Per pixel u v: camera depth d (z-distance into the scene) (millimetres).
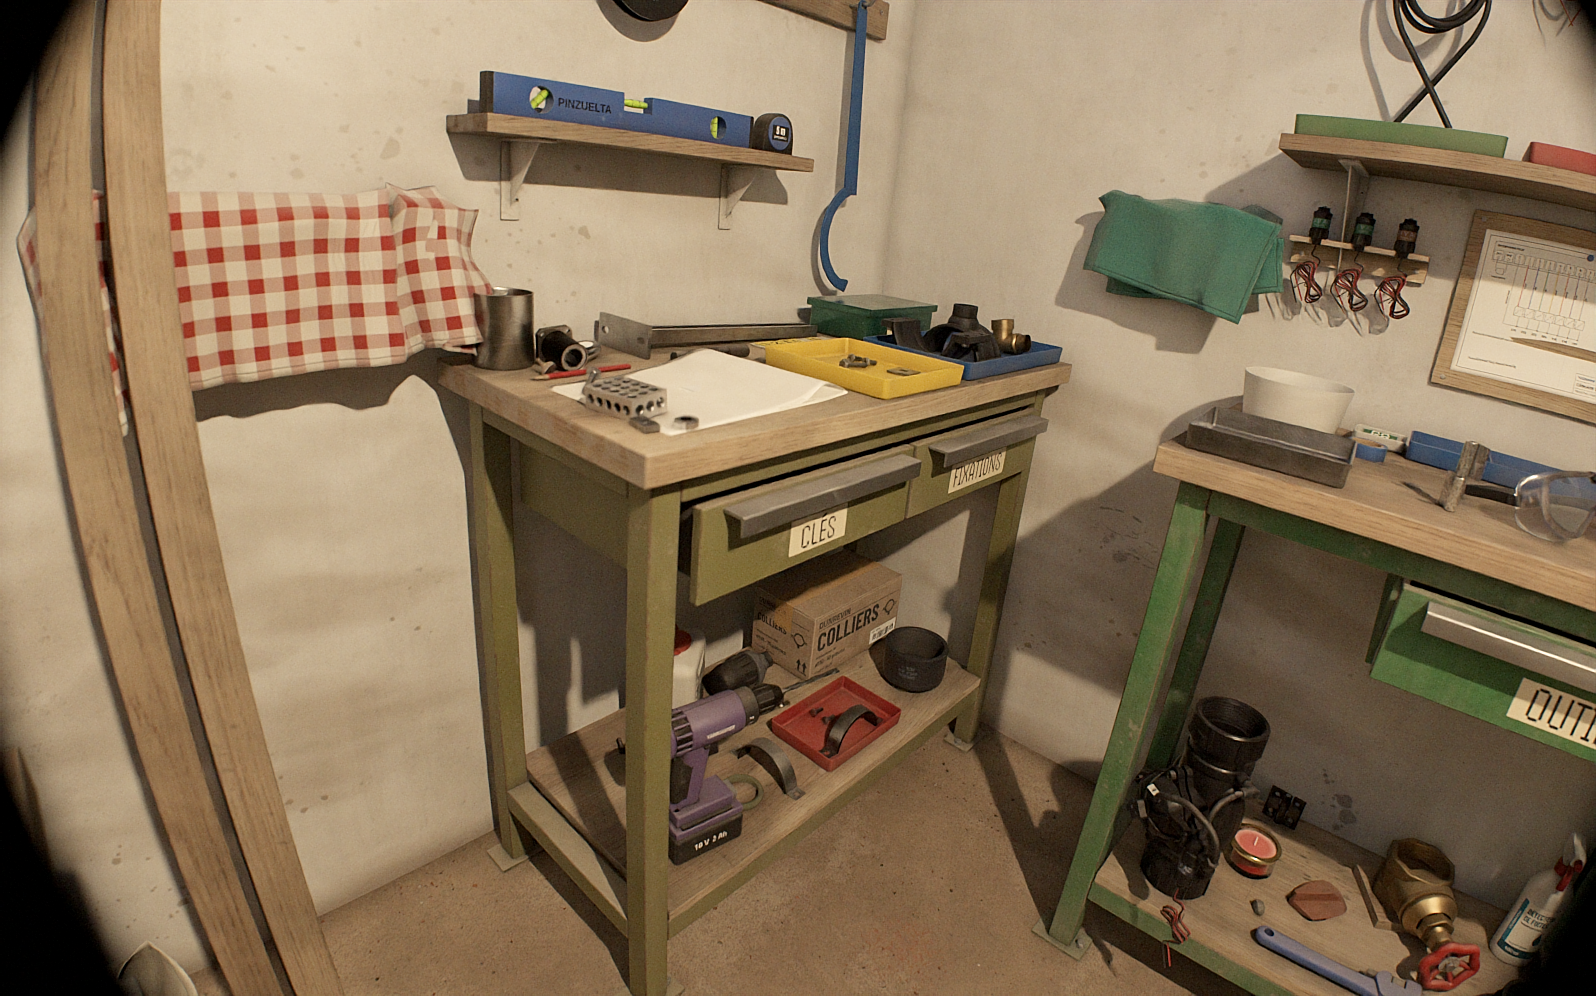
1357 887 1112
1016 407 1368
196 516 643
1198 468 909
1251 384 1087
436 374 1023
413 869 1200
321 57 803
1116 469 1444
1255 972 983
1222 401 1296
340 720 1042
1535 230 944
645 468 719
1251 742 990
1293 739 1303
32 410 676
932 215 1608
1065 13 1343
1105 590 1502
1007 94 1449
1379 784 1213
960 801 1508
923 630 1610
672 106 1085
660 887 969
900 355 1214
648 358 1101
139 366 594
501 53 960
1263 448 878
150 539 802
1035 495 1566
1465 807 1122
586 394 834
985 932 1215
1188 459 915
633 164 1161
